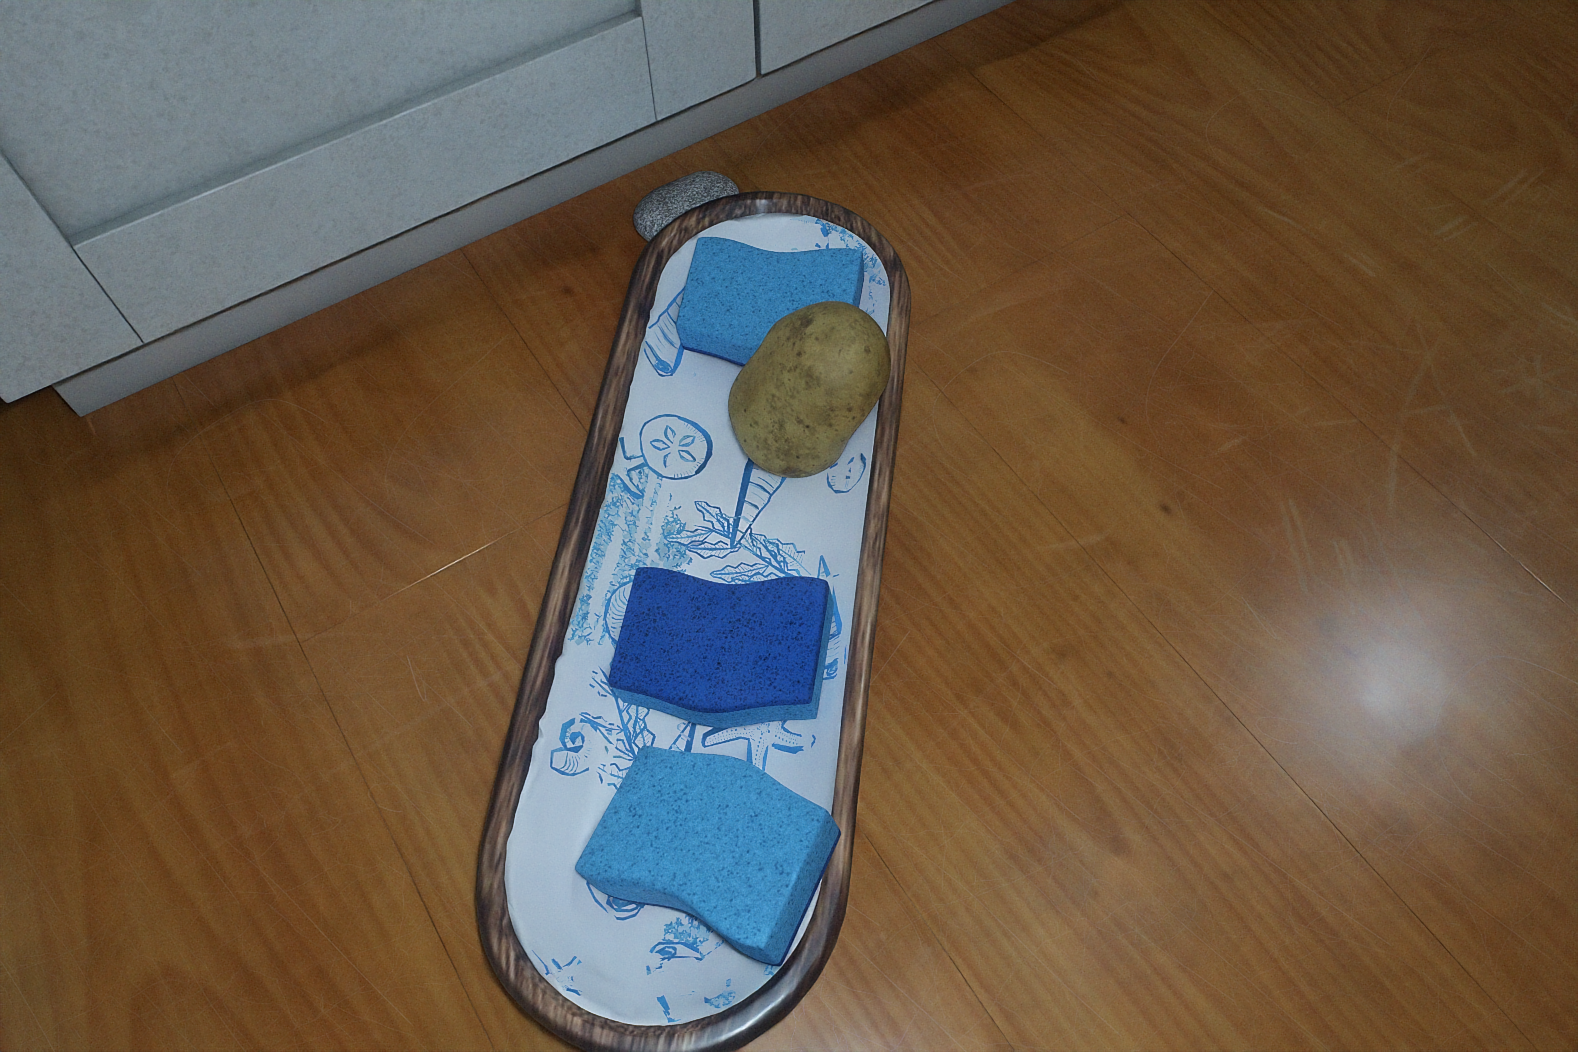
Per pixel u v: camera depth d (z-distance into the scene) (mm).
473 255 747
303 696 592
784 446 606
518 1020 513
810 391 587
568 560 585
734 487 640
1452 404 679
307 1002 517
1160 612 612
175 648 607
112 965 526
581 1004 485
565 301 726
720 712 541
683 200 728
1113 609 613
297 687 595
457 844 553
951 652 601
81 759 576
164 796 566
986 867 545
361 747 578
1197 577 622
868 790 564
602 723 567
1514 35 849
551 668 560
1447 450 663
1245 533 636
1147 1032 508
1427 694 587
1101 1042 506
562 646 569
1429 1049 503
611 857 507
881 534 592
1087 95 820
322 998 518
